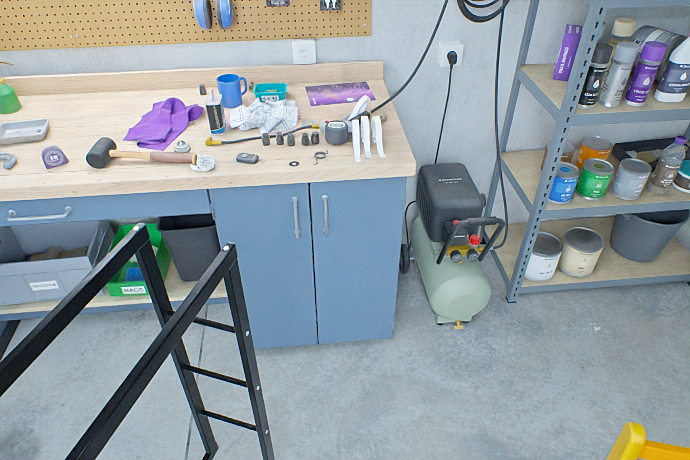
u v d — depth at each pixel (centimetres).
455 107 213.4
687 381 196.5
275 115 169.9
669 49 177.7
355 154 154.0
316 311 200.6
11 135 164.3
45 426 183.9
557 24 195.3
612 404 189.1
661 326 217.3
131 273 216.0
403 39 193.1
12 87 176.0
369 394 193.0
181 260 204.8
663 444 82.2
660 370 200.4
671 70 169.5
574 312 223.7
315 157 153.8
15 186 142.7
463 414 186.4
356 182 154.6
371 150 156.4
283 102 173.7
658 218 238.3
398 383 196.7
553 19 193.9
